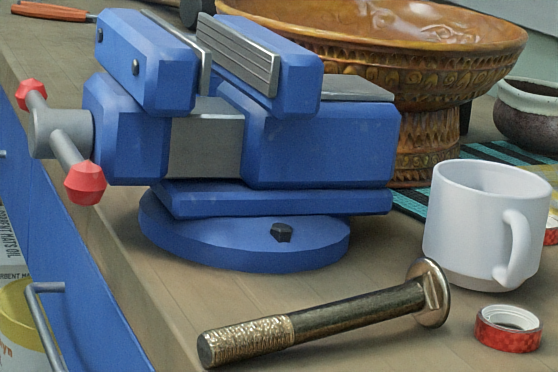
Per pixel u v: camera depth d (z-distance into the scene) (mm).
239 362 529
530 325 594
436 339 586
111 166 639
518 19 1268
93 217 741
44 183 946
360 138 703
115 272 678
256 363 530
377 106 711
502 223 646
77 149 617
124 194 770
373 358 553
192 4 1528
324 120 689
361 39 787
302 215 699
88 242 755
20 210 1079
